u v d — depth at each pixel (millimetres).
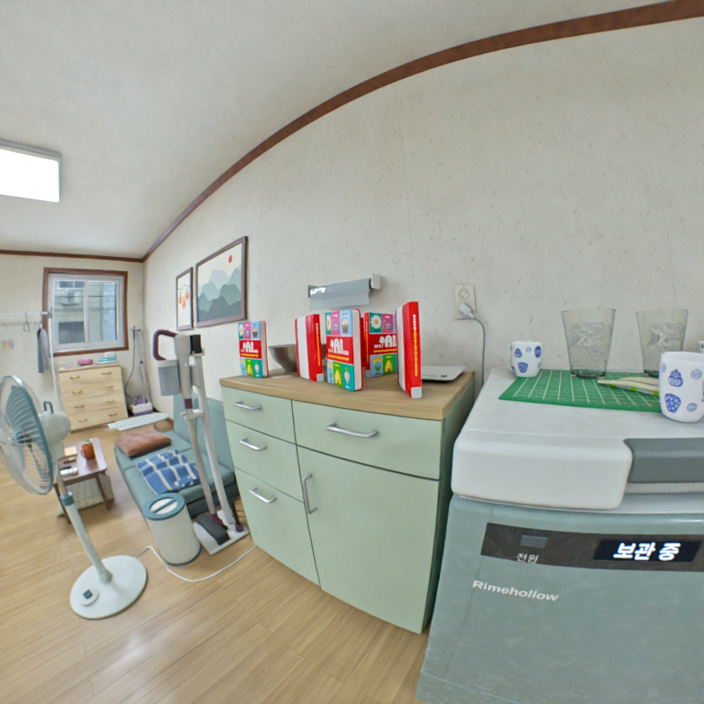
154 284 2619
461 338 874
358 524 593
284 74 801
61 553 566
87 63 388
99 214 1521
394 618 565
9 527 534
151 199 1610
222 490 1091
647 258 512
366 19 545
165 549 753
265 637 530
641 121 413
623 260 559
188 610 564
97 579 513
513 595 226
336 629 591
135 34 379
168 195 1635
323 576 704
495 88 659
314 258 1185
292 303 1282
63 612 345
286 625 591
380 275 1000
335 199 1096
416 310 532
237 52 620
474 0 421
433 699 298
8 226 1019
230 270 1556
